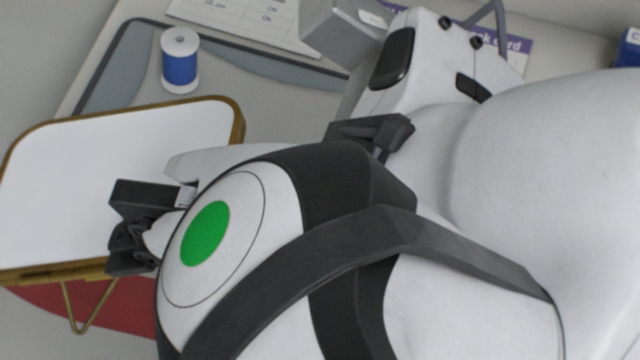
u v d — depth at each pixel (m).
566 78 0.602
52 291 1.148
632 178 0.548
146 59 1.279
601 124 0.563
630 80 0.574
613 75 0.584
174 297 0.533
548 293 0.578
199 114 0.912
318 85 1.271
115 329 1.132
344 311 0.488
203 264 0.525
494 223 0.592
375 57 0.748
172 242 0.551
